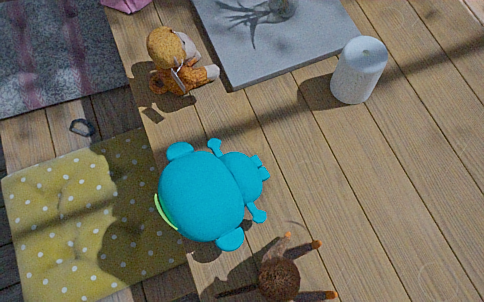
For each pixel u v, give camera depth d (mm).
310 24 1009
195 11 1057
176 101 950
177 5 1065
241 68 957
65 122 1256
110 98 1291
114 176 1142
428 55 1001
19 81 1242
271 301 618
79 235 1050
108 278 1021
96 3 1368
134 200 1083
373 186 866
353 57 834
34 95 1238
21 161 1205
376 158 892
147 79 974
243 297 777
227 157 797
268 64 962
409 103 947
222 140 909
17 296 1478
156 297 1053
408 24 1039
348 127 922
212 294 779
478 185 867
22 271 1030
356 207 847
